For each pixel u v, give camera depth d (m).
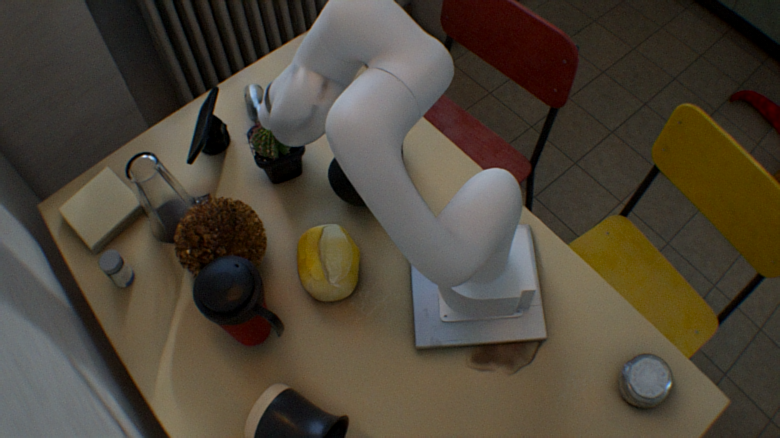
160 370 0.979
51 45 1.293
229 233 0.964
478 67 2.290
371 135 0.642
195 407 0.945
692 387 0.912
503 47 1.386
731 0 2.222
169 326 1.019
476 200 0.766
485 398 0.932
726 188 1.135
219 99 1.273
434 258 0.721
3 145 1.368
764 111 2.095
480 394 0.935
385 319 1.008
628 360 0.946
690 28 2.368
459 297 0.939
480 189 0.775
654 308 1.295
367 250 1.075
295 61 0.790
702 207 1.209
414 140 1.190
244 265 0.880
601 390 0.924
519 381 0.942
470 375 0.952
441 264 0.726
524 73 1.381
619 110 2.157
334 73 0.759
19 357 0.634
